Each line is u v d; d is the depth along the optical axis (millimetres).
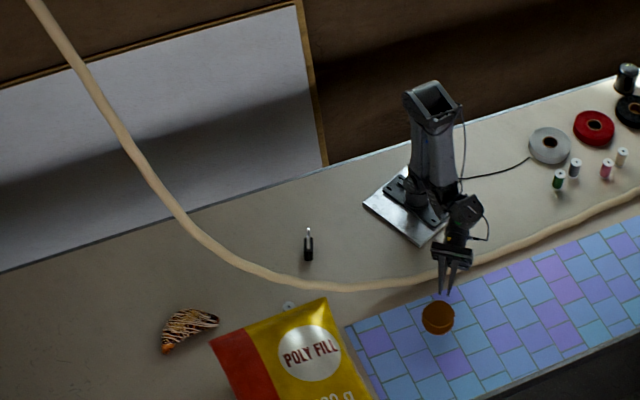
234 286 2299
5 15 2422
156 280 2312
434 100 2141
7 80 2590
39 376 2138
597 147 2577
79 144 2722
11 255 2802
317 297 2275
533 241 2352
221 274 2322
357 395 2006
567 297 2260
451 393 2101
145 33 2671
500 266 2324
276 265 2337
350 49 3059
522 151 2570
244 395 2002
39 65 2598
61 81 2615
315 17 2890
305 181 2510
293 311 2146
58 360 2166
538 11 3282
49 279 2316
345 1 2888
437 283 2296
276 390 1985
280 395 1979
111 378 2136
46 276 2322
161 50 2683
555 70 3589
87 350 2184
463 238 2204
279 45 2810
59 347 2189
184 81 2753
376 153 2572
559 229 2377
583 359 2166
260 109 2885
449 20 3138
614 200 2427
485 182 2500
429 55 3234
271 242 2383
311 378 1998
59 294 2287
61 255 2363
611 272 2304
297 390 1983
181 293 2287
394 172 2526
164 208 2922
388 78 3242
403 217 2412
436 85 2147
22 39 2506
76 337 2207
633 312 2227
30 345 2192
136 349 2186
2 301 2273
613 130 2585
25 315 2247
